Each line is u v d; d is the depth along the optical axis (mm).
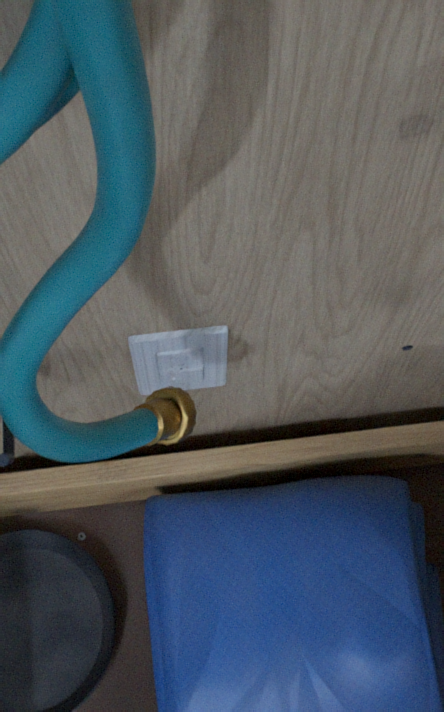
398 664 779
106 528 950
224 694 812
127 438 553
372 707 782
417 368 819
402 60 423
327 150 483
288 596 814
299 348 739
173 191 502
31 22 295
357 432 896
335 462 914
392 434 895
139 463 884
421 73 434
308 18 390
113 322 649
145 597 931
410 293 666
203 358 723
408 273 635
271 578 824
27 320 406
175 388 619
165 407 599
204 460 886
